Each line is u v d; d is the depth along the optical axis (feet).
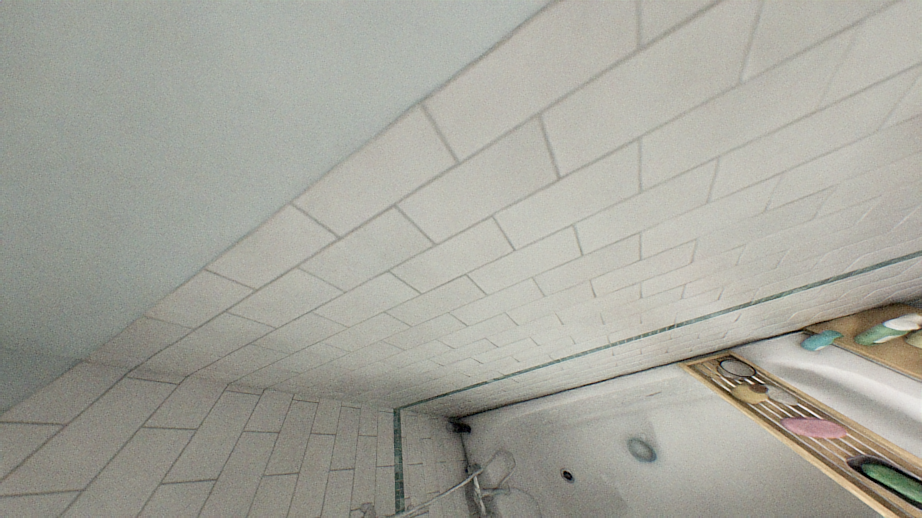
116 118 0.631
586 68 0.662
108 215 0.818
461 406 3.639
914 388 2.182
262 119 0.673
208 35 0.543
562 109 0.731
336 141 0.738
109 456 1.278
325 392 2.381
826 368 2.556
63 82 0.569
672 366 3.207
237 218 0.887
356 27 0.563
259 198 0.841
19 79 0.557
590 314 1.824
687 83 0.722
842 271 1.824
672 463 3.283
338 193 0.842
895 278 2.058
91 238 0.873
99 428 1.312
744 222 1.243
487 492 3.096
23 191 0.731
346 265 1.109
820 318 2.636
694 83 0.724
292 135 0.711
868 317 2.581
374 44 0.588
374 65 0.617
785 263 1.619
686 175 0.974
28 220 0.797
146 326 1.255
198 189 0.792
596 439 3.876
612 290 1.594
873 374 2.348
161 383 1.624
